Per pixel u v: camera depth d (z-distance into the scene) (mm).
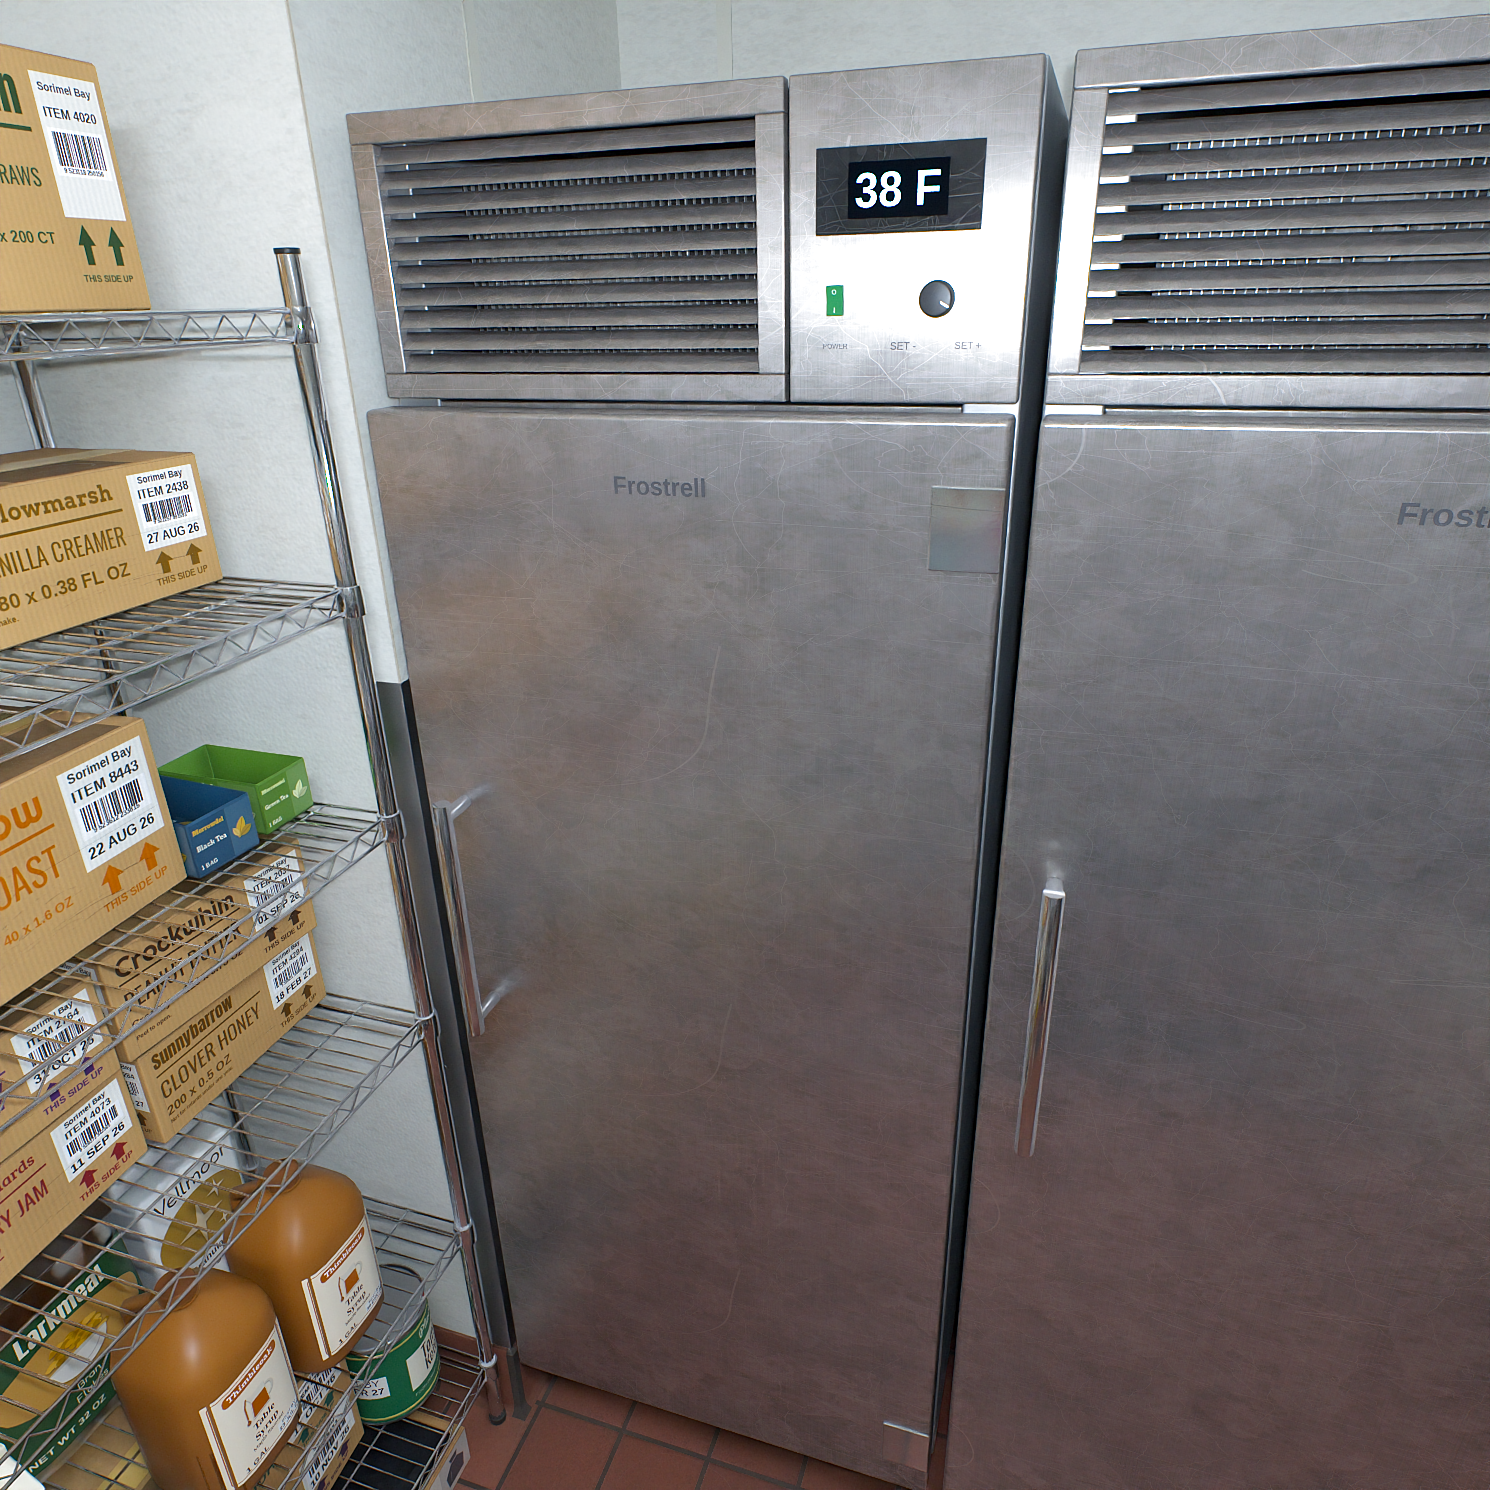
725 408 1056
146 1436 1210
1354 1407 1221
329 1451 1552
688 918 1248
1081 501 921
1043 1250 1277
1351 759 935
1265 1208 1151
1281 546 885
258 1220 1332
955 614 998
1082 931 1088
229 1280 1253
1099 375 919
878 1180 1318
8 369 1242
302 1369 1389
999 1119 1219
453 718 1241
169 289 1159
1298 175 829
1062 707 1000
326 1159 1720
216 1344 1190
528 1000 1389
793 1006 1250
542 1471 1728
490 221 1046
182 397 1210
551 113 978
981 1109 1222
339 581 1193
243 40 1020
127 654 1404
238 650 1338
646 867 1237
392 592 1242
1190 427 871
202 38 1033
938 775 1070
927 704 1043
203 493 1199
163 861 1146
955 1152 1315
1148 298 894
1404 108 791
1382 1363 1184
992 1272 1318
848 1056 1254
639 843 1227
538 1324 1674
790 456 988
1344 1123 1080
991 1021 1169
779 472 997
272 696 1351
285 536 1243
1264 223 841
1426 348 847
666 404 1074
